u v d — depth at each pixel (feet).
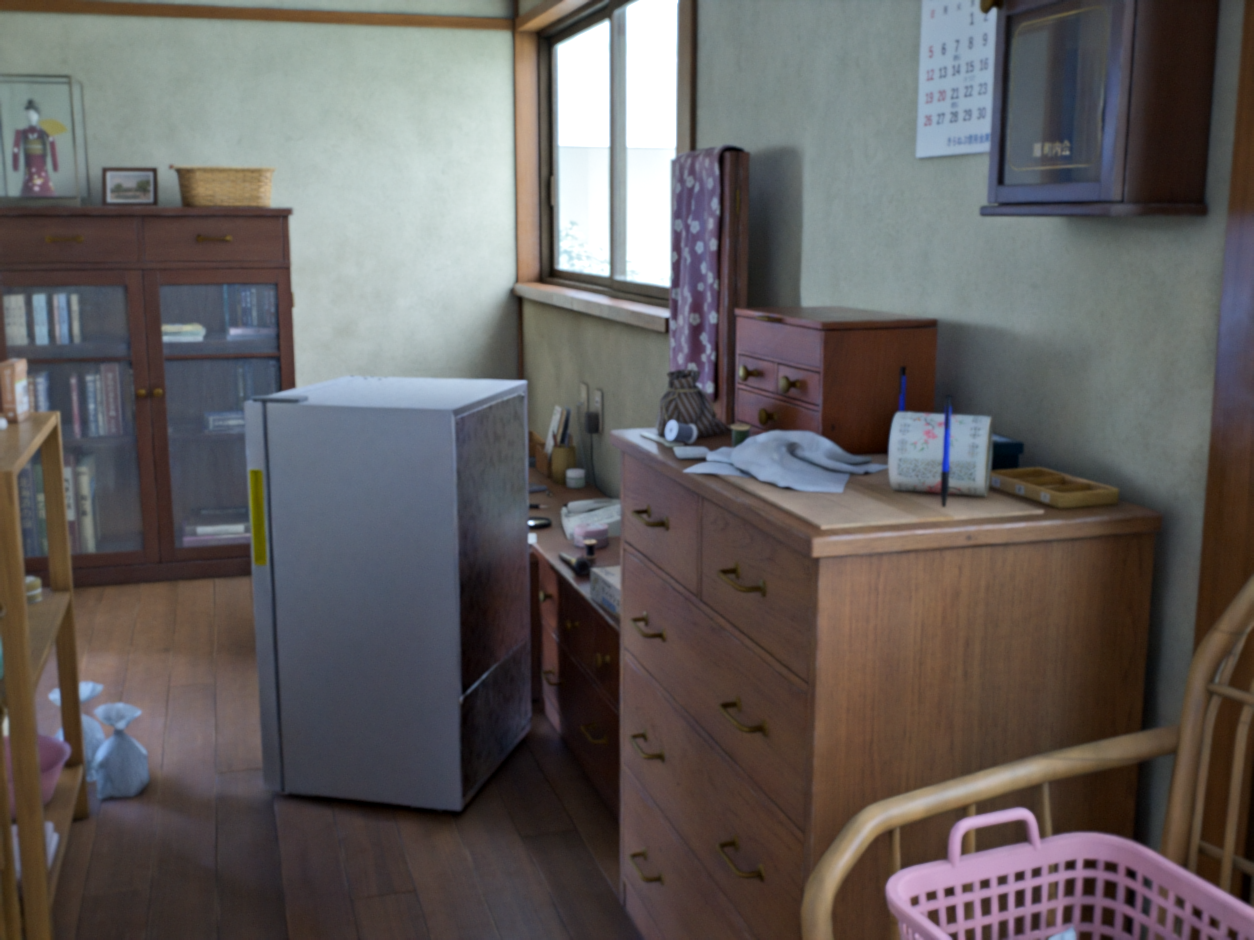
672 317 10.076
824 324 6.600
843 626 5.175
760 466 6.119
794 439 6.478
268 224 14.852
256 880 8.342
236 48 15.755
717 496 5.961
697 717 6.537
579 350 14.592
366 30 16.134
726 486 5.989
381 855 8.670
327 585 9.141
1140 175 5.188
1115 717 5.621
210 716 11.080
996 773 4.674
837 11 8.271
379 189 16.495
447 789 9.192
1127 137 5.151
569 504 11.987
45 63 15.210
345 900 8.097
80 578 14.927
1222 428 5.194
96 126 15.471
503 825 9.098
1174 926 4.700
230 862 8.575
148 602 14.361
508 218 17.009
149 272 14.586
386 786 9.302
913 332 6.766
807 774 5.303
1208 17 5.154
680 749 6.815
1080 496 5.550
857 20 8.025
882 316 6.932
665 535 6.871
